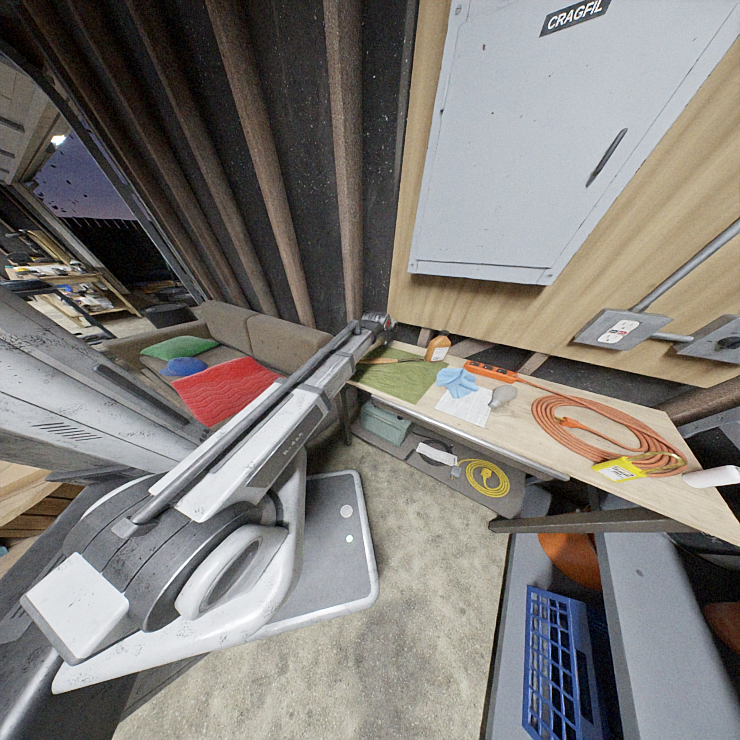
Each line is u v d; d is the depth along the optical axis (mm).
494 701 532
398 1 410
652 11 229
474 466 984
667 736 312
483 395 597
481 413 535
